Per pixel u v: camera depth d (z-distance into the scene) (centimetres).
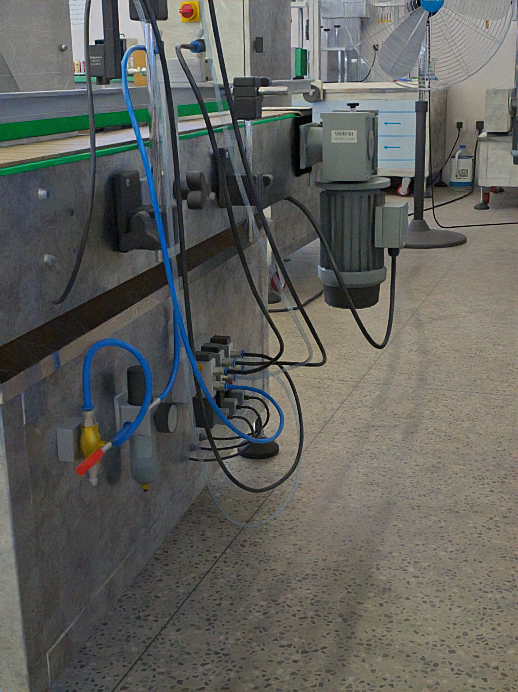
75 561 113.1
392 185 670.4
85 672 127.9
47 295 91.6
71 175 95.0
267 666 128.4
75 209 96.3
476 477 186.8
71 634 112.4
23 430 98.5
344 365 260.1
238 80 135.6
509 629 135.7
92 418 106.5
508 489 181.1
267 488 131.3
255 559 157.0
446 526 166.9
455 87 645.5
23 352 98.2
